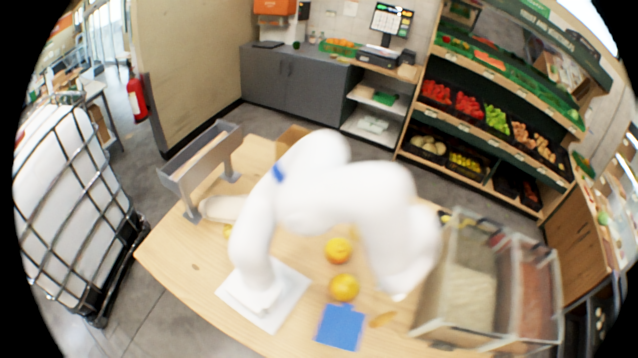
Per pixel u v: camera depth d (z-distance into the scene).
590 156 1.711
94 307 0.828
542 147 1.785
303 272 0.686
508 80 1.648
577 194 1.473
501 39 1.616
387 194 0.257
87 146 0.787
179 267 0.619
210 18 1.718
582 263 1.119
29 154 0.362
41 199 0.472
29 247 0.365
